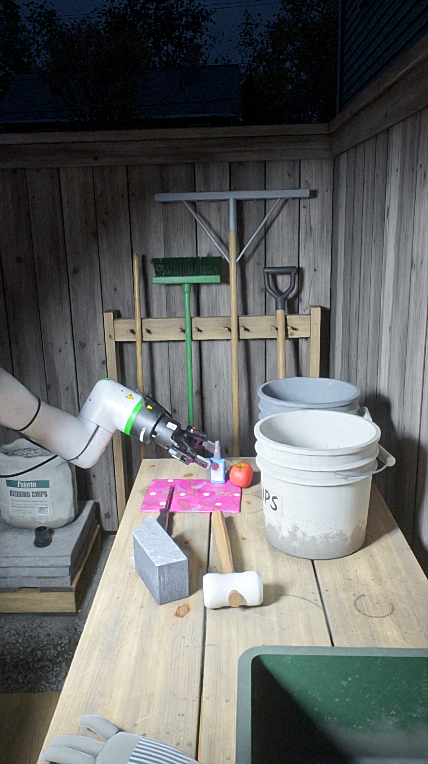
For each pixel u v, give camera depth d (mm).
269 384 1613
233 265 2434
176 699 884
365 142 1892
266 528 1299
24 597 2358
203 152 2438
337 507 1190
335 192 2431
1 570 2345
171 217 2524
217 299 2607
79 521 2596
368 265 1883
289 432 1376
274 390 1631
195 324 2502
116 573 1202
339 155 2328
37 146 2449
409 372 1469
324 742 769
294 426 1377
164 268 2432
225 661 956
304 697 760
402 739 762
